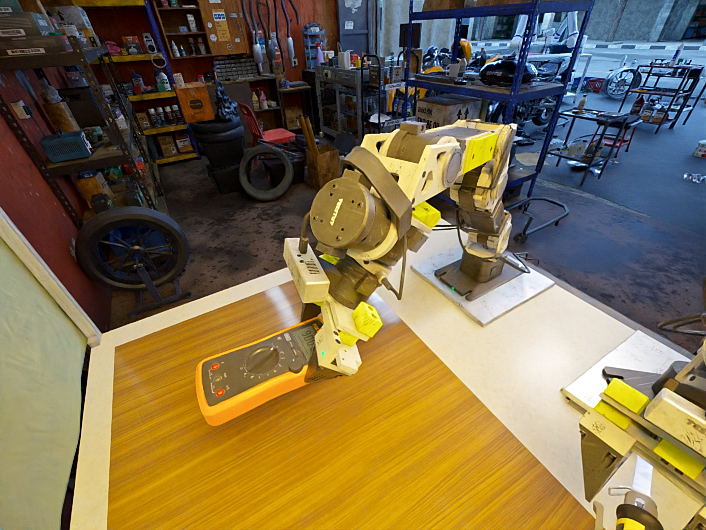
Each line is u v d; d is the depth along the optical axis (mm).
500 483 463
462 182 513
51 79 2720
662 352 613
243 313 764
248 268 2365
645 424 302
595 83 7281
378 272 341
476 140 363
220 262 2442
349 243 262
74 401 576
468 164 374
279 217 2987
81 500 469
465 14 2283
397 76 3789
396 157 335
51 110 2161
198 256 2520
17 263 569
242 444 522
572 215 2789
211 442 526
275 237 2702
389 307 760
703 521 259
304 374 370
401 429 530
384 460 494
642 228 2577
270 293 818
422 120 3147
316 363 325
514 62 2345
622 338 660
